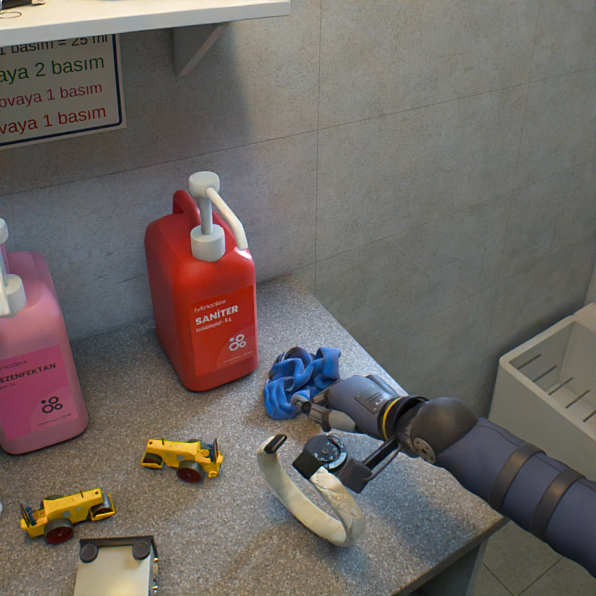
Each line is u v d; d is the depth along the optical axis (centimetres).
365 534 65.5
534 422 159.7
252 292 85.5
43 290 72.5
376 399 66.5
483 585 130.4
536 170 157.9
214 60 95.9
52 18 61.5
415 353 151.3
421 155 130.1
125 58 87.3
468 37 128.1
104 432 77.0
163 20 66.6
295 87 106.4
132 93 89.5
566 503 45.0
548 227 170.6
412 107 124.4
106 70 85.7
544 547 140.2
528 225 163.8
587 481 46.9
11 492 65.3
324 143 113.7
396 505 69.7
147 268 99.2
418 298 144.7
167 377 88.7
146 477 70.8
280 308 107.0
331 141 114.6
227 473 72.9
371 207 125.9
